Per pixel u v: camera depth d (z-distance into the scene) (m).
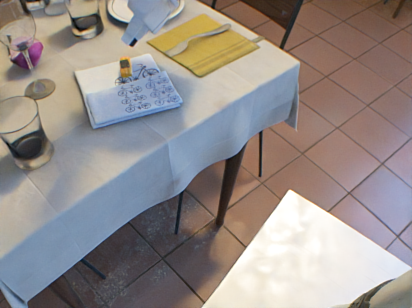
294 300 0.473
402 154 1.485
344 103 1.600
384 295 0.299
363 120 1.559
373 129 1.538
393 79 1.659
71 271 1.349
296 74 0.689
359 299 0.348
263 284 0.483
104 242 1.383
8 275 0.580
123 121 0.617
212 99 0.629
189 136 0.626
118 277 1.332
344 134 1.532
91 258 1.363
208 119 0.622
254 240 0.505
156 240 1.376
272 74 0.650
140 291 1.311
